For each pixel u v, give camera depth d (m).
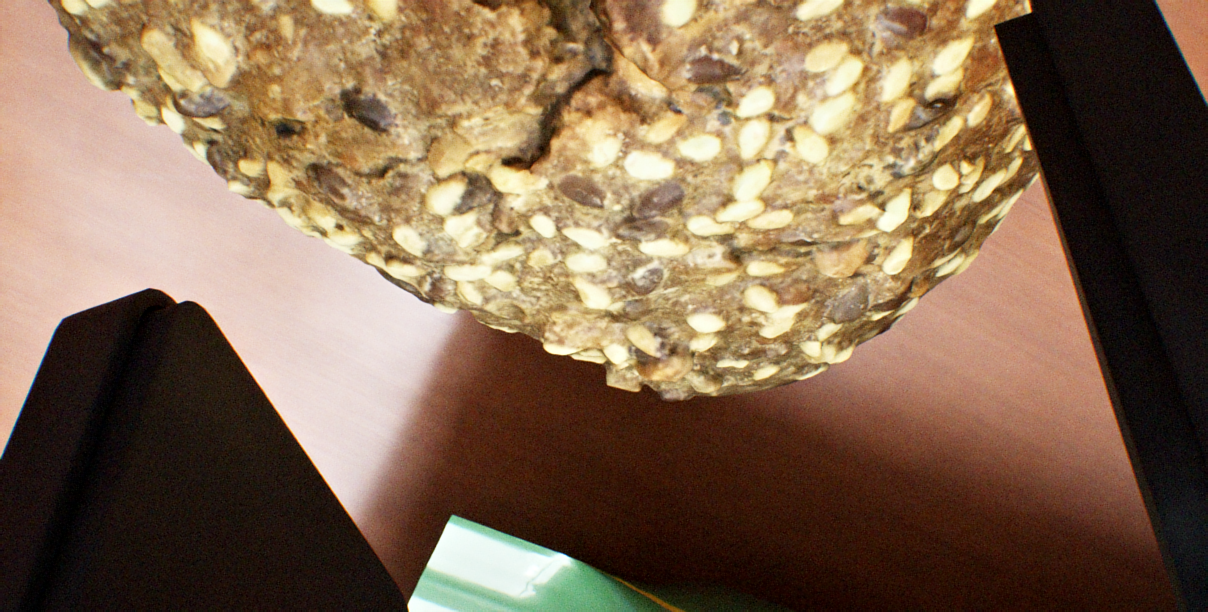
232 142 0.167
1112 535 0.219
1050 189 0.074
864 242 0.161
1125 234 0.068
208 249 0.197
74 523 0.084
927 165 0.155
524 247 0.161
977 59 0.150
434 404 0.208
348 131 0.157
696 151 0.150
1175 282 0.065
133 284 0.199
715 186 0.153
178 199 0.194
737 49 0.144
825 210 0.156
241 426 0.099
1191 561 0.058
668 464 0.213
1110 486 0.216
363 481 0.213
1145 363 0.064
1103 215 0.071
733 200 0.153
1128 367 0.064
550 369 0.206
